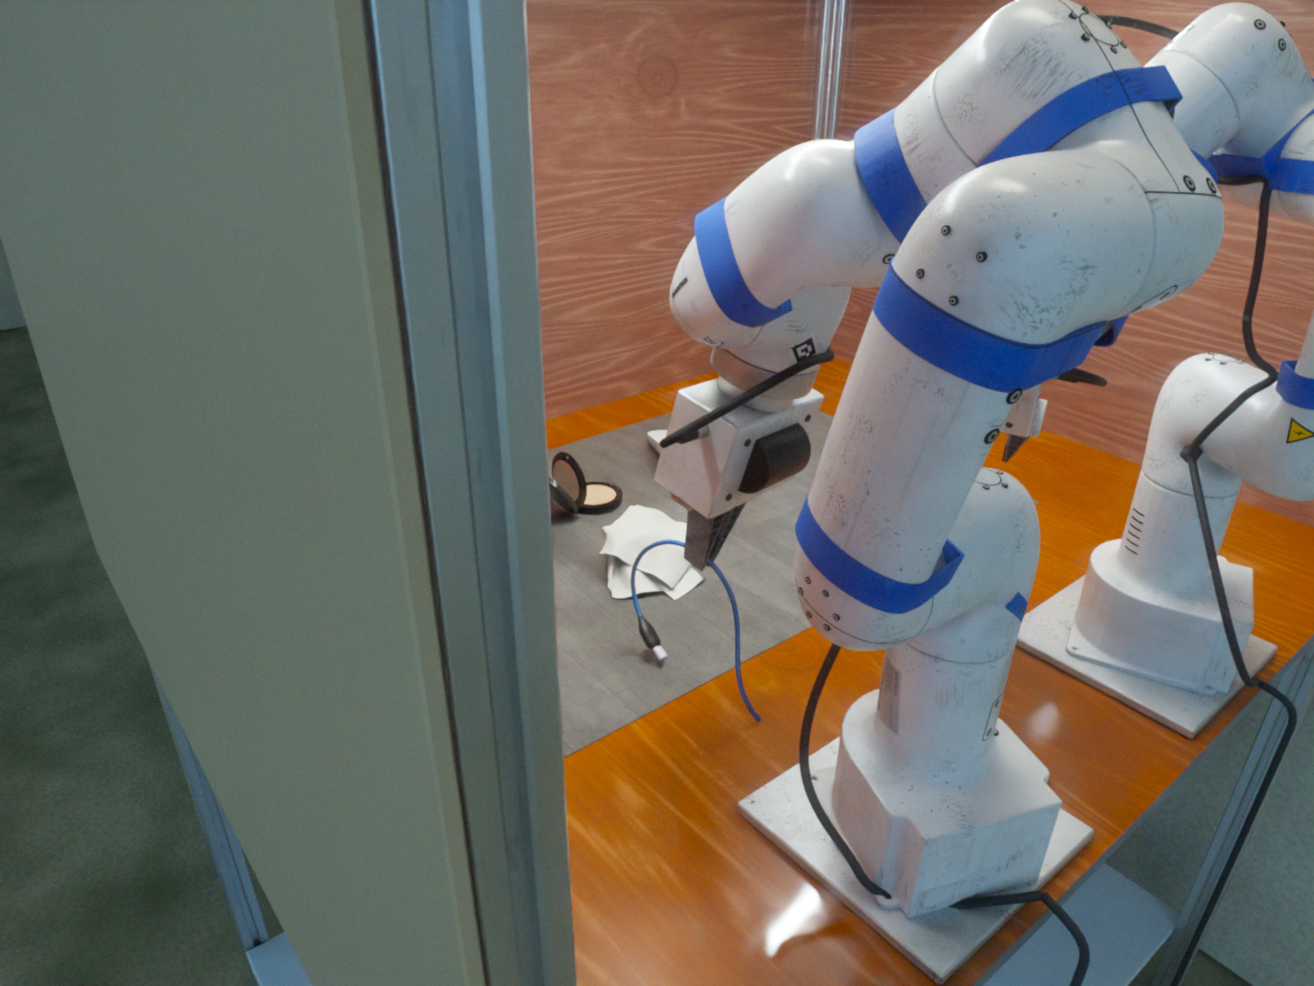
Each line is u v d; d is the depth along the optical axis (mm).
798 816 679
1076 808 699
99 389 529
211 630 438
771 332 608
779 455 668
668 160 1324
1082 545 1051
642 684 827
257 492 270
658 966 581
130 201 300
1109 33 423
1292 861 1397
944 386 387
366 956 363
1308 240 1010
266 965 1290
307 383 200
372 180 152
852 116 1446
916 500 421
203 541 378
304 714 313
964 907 606
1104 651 843
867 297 1528
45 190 477
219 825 1214
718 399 661
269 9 156
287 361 207
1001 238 355
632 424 1346
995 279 359
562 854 252
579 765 738
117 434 520
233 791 583
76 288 484
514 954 255
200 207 230
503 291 175
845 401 442
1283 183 619
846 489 447
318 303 179
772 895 629
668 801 705
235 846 1232
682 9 1244
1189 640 791
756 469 668
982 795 598
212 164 211
